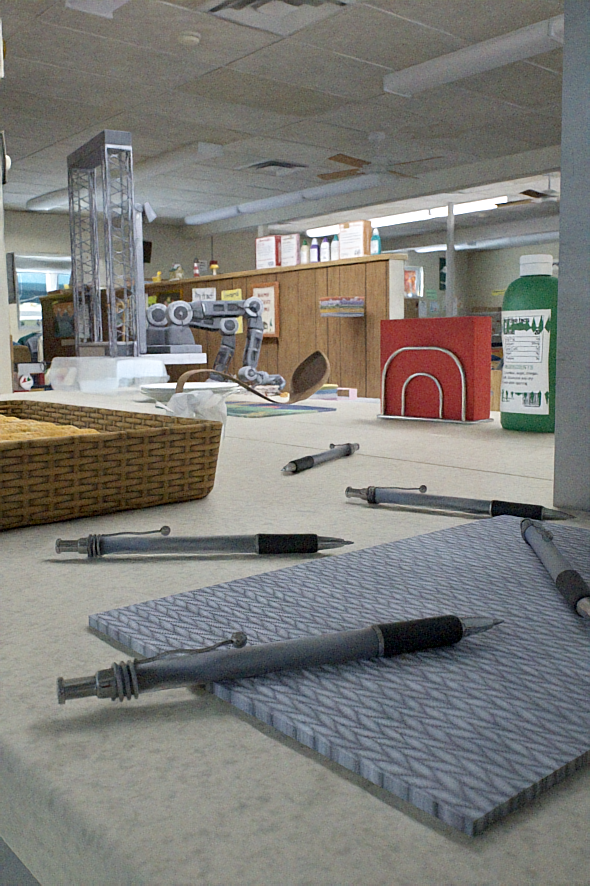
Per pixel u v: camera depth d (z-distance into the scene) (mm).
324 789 187
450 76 5048
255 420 1069
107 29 4452
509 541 398
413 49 4831
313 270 4729
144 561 385
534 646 262
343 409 1220
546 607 300
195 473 525
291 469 629
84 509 478
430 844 166
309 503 517
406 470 642
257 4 4168
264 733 214
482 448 764
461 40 4695
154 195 9478
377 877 156
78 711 228
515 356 896
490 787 180
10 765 205
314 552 393
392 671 244
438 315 15839
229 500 531
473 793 178
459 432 897
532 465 657
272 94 5670
